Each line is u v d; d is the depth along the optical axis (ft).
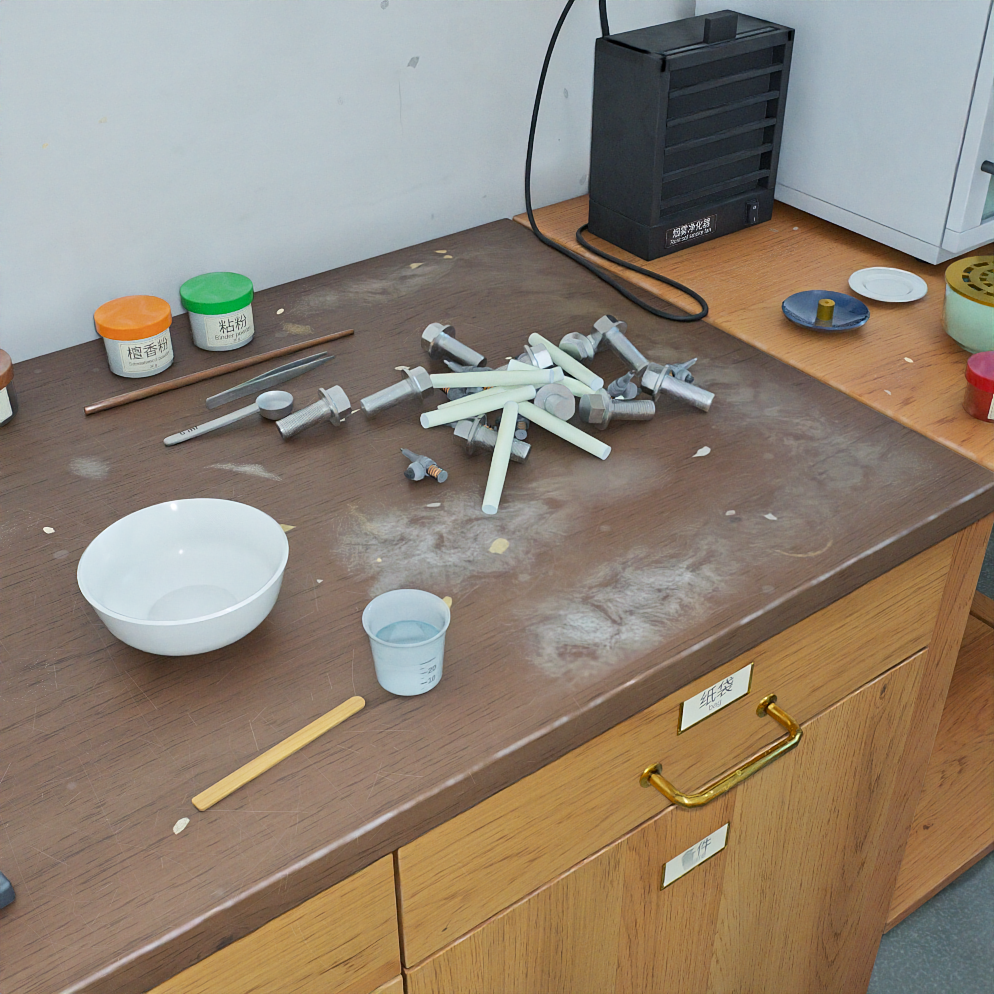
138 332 3.354
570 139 4.371
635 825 2.879
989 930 5.100
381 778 2.272
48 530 2.875
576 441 3.120
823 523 2.895
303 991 2.403
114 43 3.296
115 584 2.607
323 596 2.688
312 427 3.237
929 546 2.970
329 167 3.851
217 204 3.684
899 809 4.035
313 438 3.194
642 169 3.905
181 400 3.348
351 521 2.906
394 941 2.510
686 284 3.906
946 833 4.793
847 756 3.403
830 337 3.623
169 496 2.989
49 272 3.476
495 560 2.787
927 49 3.681
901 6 3.701
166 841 2.158
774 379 3.429
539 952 2.884
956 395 3.358
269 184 3.755
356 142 3.867
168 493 2.999
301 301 3.818
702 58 3.771
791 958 3.842
